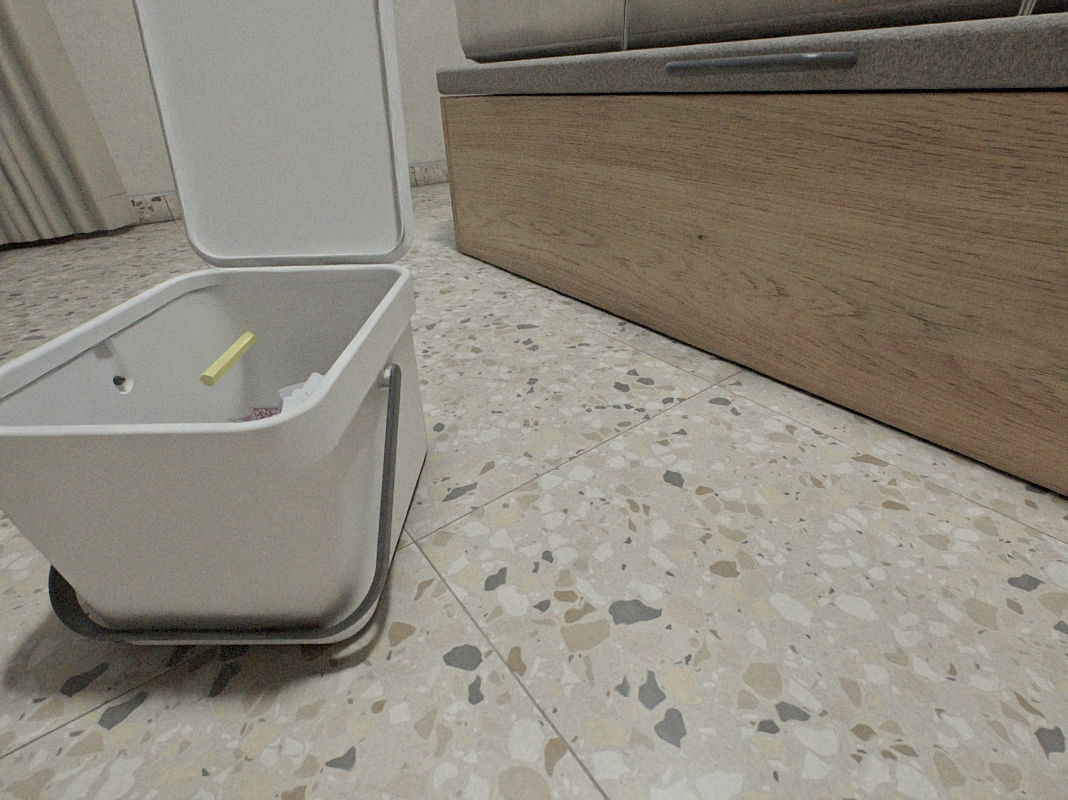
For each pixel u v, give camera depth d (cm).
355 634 34.9
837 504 44.1
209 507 26.2
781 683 31.3
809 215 52.2
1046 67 35.8
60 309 90.5
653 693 31.0
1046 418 42.8
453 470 49.5
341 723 30.0
